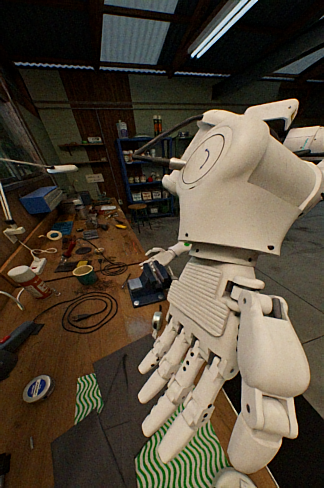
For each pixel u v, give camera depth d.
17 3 1.494
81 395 0.393
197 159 0.124
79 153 2.788
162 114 2.754
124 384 0.399
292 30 1.947
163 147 3.073
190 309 0.134
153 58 2.246
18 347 0.506
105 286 0.728
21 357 0.479
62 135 2.575
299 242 2.434
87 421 0.347
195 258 0.148
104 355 0.472
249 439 0.061
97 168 3.011
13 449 0.325
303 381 0.058
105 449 0.308
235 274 0.114
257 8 1.778
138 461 0.303
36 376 0.434
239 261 0.116
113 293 0.688
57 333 0.540
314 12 1.764
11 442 0.333
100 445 0.312
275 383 0.059
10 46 1.872
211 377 0.111
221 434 0.328
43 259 0.922
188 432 0.104
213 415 0.352
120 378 0.407
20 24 1.665
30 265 0.911
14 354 0.474
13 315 0.614
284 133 0.458
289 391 0.059
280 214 0.116
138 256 0.936
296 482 0.684
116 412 0.358
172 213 3.649
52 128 2.490
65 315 0.602
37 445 0.328
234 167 0.094
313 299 1.507
